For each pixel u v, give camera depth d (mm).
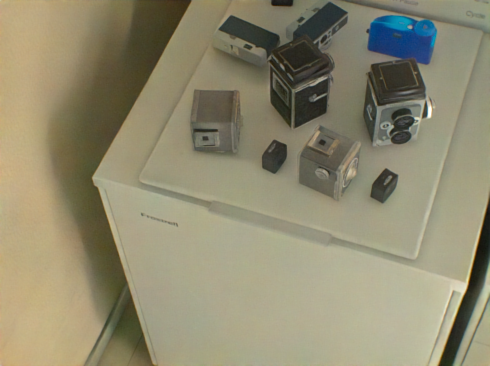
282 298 1723
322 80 1532
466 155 1585
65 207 1904
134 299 2001
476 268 1781
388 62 1499
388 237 1468
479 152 1588
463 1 1728
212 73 1697
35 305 1897
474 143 1600
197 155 1583
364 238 1468
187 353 2156
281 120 1623
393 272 1490
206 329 1990
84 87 1832
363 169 1551
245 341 1965
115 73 1966
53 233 1882
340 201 1513
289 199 1519
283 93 1554
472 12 1735
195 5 1836
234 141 1547
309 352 1888
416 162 1555
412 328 1629
